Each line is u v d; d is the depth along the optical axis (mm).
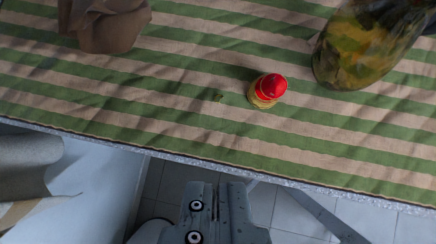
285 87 225
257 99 267
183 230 57
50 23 321
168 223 1135
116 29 297
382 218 1129
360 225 1130
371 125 288
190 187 76
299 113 294
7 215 283
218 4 312
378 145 285
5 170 336
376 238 1121
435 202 276
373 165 283
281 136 292
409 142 284
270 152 290
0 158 317
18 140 350
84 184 661
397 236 1118
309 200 507
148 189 1192
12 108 311
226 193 74
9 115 310
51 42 318
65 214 603
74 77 312
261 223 1151
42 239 536
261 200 1162
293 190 613
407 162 282
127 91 306
